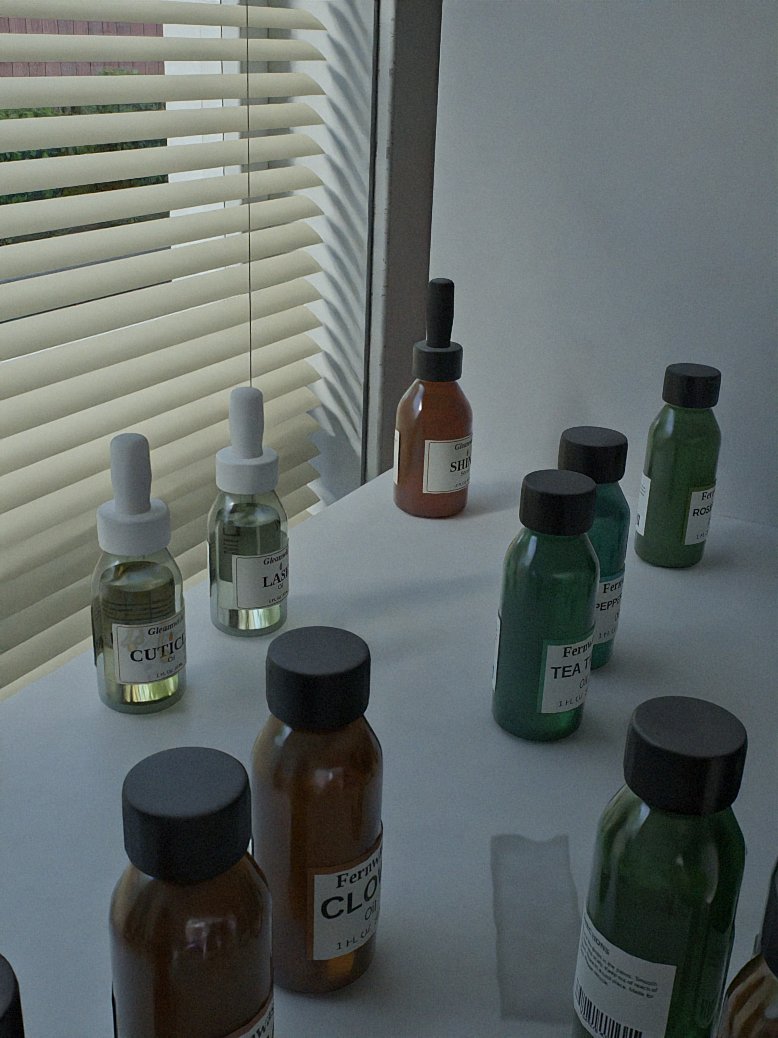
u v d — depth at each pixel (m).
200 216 0.822
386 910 0.325
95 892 0.328
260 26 0.810
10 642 0.726
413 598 0.506
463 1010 0.293
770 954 0.202
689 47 0.542
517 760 0.395
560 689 0.394
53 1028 0.283
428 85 0.940
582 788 0.381
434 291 0.557
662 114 0.558
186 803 0.217
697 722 0.247
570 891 0.335
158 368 0.804
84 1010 0.288
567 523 0.376
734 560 0.555
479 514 0.597
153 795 0.219
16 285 0.686
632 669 0.455
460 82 0.601
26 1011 0.287
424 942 0.314
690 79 0.547
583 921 0.268
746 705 0.433
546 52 0.575
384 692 0.433
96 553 0.788
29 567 0.724
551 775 0.387
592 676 0.449
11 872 0.334
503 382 0.645
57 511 0.742
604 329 0.607
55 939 0.310
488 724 0.415
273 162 0.958
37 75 7.689
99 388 0.755
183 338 0.812
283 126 0.860
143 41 0.731
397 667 0.450
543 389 0.634
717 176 0.555
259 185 0.859
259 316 0.886
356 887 0.284
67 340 0.711
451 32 0.595
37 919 0.317
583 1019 0.270
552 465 0.647
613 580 0.436
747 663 0.462
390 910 0.325
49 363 0.714
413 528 0.577
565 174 0.590
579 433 0.430
